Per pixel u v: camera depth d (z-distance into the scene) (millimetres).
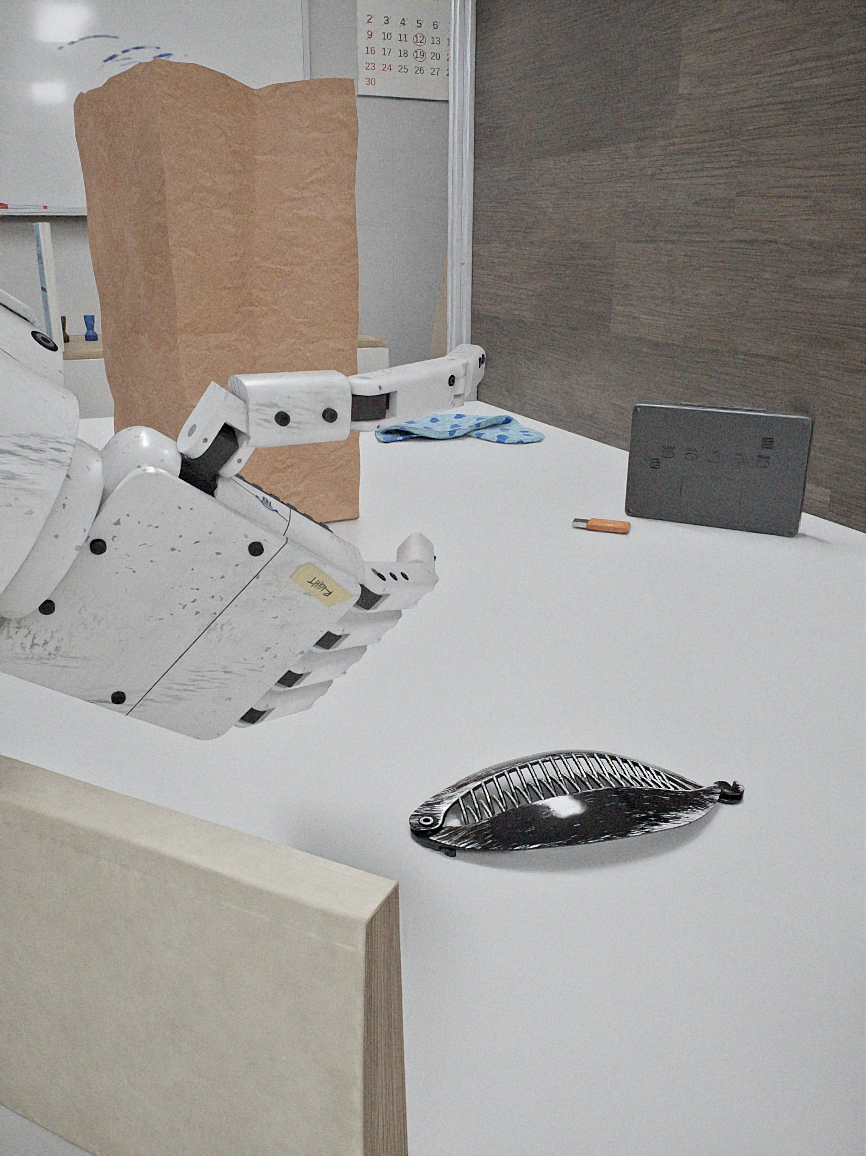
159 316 707
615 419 1120
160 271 688
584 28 1074
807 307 817
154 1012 211
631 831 363
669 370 1011
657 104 970
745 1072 269
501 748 446
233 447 246
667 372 1015
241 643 278
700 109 911
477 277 1417
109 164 750
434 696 498
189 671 278
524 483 952
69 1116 242
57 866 213
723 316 920
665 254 991
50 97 2146
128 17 2156
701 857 366
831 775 424
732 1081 266
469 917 333
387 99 2458
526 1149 246
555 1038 281
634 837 379
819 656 549
